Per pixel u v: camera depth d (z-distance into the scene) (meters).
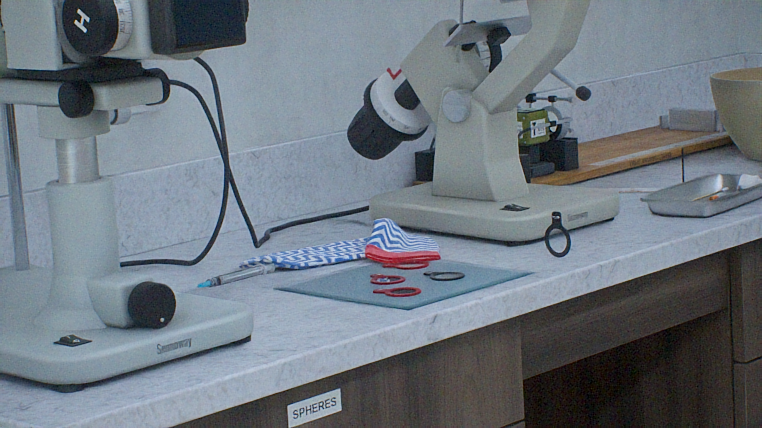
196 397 1.685
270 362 1.750
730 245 2.273
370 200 2.382
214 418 1.741
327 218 2.460
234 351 1.799
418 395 1.939
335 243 2.249
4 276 2.044
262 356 1.774
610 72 2.983
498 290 1.988
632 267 2.136
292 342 1.820
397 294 1.977
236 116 2.429
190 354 1.798
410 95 2.394
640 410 2.494
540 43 2.224
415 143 2.643
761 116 2.654
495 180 2.308
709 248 2.242
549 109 2.631
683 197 2.423
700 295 2.325
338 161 2.538
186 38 1.621
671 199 2.327
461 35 2.252
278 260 2.139
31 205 2.187
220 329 1.786
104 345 1.708
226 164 2.181
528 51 2.238
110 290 1.763
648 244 2.177
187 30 1.621
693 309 2.316
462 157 2.327
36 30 1.719
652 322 2.257
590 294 2.167
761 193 2.409
